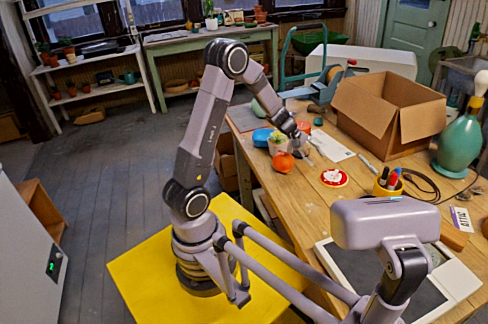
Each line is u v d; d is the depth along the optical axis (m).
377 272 0.607
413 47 3.034
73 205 2.146
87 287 1.548
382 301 0.238
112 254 1.742
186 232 0.695
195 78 3.894
